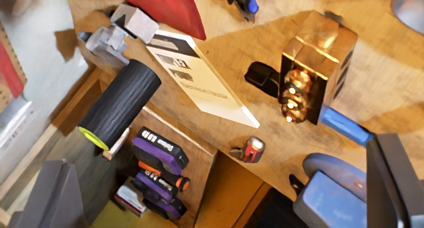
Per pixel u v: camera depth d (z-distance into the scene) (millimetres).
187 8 998
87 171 2114
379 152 180
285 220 5508
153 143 1735
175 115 1468
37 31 1262
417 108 854
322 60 787
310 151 1179
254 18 906
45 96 1493
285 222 5556
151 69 1321
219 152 2877
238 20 946
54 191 178
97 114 1289
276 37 921
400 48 771
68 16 1344
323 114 890
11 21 1151
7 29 1155
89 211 2491
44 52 1347
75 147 1843
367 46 807
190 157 1750
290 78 796
